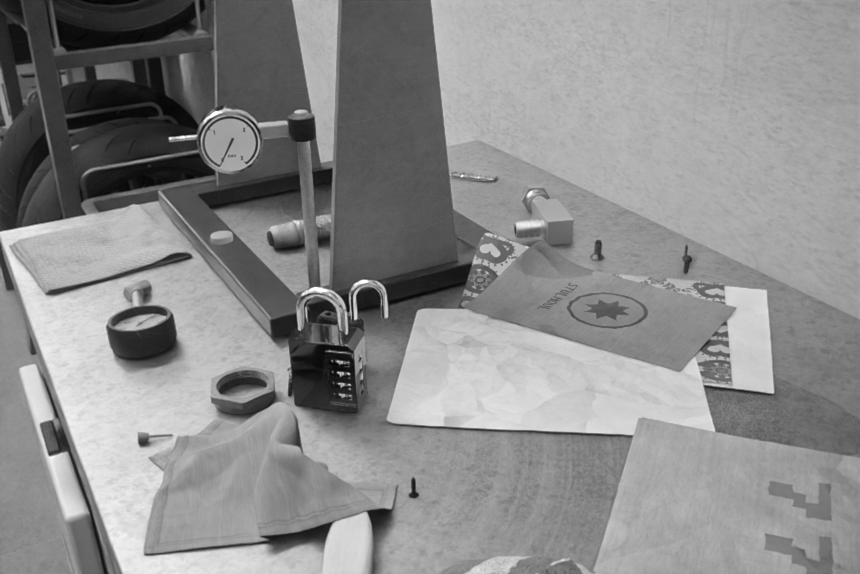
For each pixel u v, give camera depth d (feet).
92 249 3.350
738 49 3.004
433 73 2.745
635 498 2.052
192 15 6.572
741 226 3.179
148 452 2.253
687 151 3.325
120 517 2.034
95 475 2.172
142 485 2.136
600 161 3.780
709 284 3.016
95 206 6.241
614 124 3.647
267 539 1.954
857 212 2.748
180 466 2.148
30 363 8.362
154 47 6.285
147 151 6.701
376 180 2.787
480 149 4.401
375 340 2.742
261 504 1.968
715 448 2.214
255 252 3.345
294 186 3.891
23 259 3.297
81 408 2.434
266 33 3.617
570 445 2.253
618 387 2.470
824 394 2.433
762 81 2.949
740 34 2.981
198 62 8.765
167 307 2.960
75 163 6.602
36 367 3.522
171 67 9.744
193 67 8.965
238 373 2.505
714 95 3.145
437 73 2.751
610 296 2.949
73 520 2.729
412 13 2.636
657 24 3.304
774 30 2.858
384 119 2.721
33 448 7.169
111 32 6.266
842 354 2.618
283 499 1.976
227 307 2.953
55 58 5.993
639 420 2.313
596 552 1.912
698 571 1.844
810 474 2.117
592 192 3.875
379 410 2.406
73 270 3.177
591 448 2.240
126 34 6.334
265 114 3.743
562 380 2.509
